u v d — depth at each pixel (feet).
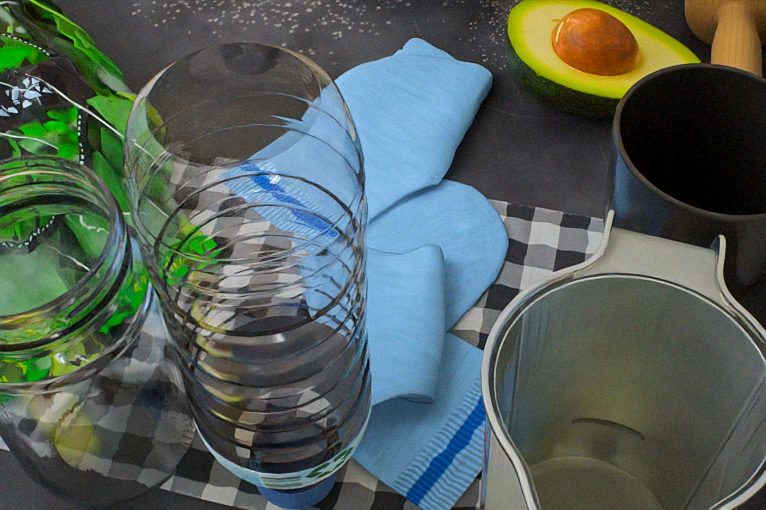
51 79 1.567
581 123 1.727
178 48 1.875
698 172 1.464
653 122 1.384
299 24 1.903
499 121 1.735
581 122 1.728
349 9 1.924
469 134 1.718
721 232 1.193
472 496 1.326
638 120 1.360
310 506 1.324
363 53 1.848
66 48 1.638
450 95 1.705
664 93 1.354
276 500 1.294
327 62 1.836
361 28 1.890
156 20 1.926
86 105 1.554
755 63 1.628
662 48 1.695
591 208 1.615
